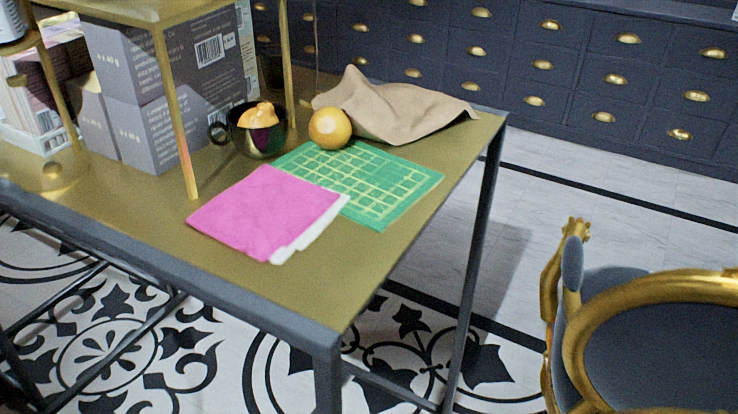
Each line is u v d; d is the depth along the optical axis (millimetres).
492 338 1935
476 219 1175
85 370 1801
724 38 2436
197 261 686
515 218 2497
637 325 921
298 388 1758
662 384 984
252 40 1000
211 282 657
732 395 914
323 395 641
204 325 1962
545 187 2704
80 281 2051
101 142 864
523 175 2788
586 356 1055
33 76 830
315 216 750
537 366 1841
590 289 1448
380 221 753
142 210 769
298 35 3591
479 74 3106
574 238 1347
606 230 2437
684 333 877
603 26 2654
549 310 1582
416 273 2196
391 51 3303
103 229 734
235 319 1987
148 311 2012
